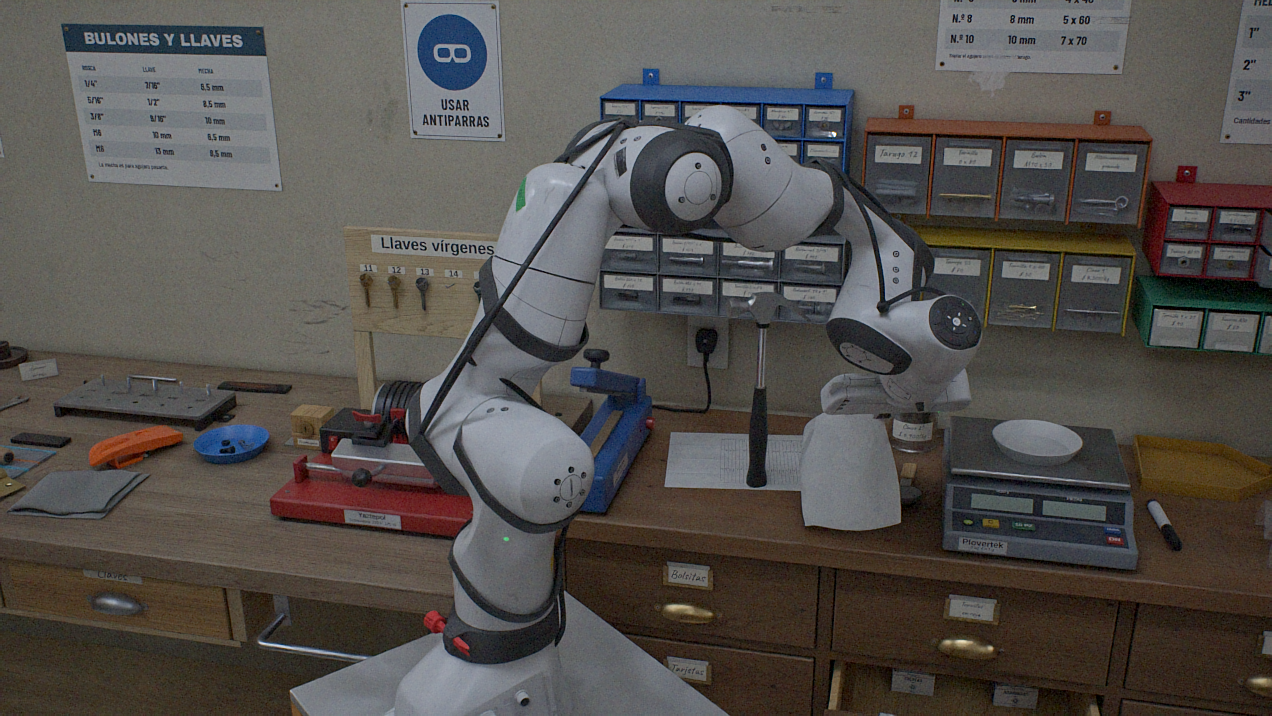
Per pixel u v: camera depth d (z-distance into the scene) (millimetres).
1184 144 1846
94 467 1982
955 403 1633
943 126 1859
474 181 2146
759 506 1835
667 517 1805
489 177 2136
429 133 2132
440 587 1625
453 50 2068
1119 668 1703
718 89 1947
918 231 1942
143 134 2270
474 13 2036
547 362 1216
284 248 2287
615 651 1474
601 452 1858
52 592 1833
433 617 1310
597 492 1788
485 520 1204
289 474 1952
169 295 2387
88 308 2445
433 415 1222
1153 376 1982
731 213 1308
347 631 2585
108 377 2361
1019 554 1665
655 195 1169
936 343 1405
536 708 1306
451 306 1950
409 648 1484
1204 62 1799
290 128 2195
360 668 1446
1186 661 1671
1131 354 1978
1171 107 1832
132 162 2297
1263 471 1908
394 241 1933
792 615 1795
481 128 2106
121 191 2328
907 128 1845
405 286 1957
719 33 1953
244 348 2389
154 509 1842
